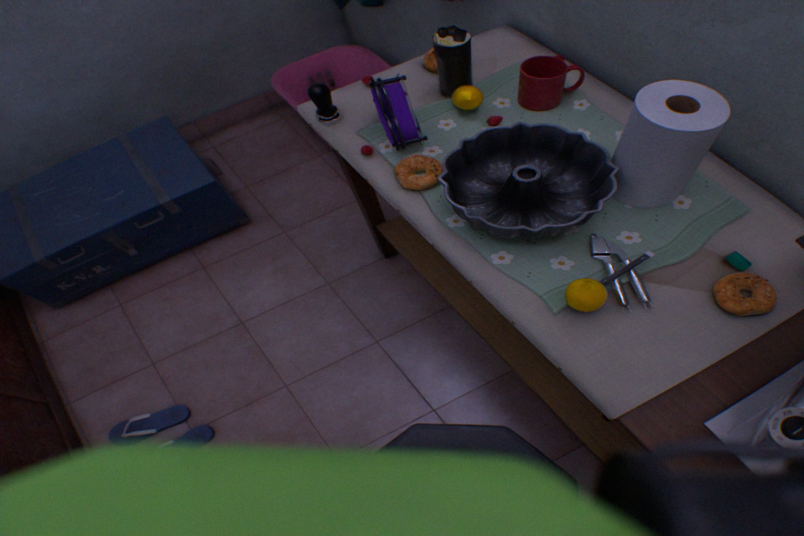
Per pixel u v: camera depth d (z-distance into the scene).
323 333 1.704
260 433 1.568
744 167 0.931
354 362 1.646
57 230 1.629
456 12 1.345
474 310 1.413
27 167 1.892
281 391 1.624
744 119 0.854
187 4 1.641
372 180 1.007
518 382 1.566
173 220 1.735
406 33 1.671
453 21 1.390
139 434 1.555
